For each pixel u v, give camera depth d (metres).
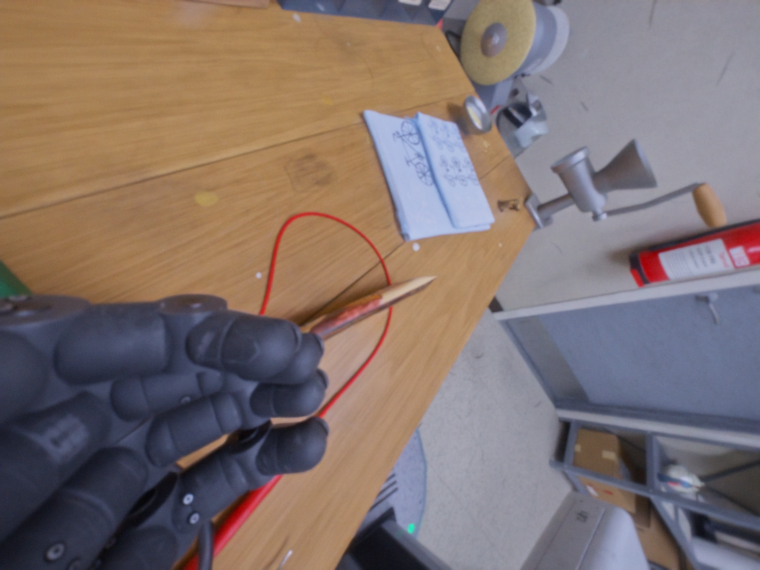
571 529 0.345
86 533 0.067
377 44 0.397
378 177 0.323
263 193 0.234
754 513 1.548
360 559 0.712
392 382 0.258
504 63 0.554
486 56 0.566
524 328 1.919
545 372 2.025
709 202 0.407
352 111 0.327
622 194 1.135
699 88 0.875
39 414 0.060
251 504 0.164
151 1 0.222
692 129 0.929
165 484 0.098
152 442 0.089
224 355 0.066
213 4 0.255
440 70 0.493
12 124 0.157
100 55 0.191
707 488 1.652
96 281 0.159
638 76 0.937
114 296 0.162
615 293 1.351
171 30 0.225
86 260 0.159
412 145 0.367
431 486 1.265
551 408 2.042
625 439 1.817
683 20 0.826
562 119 1.120
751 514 1.571
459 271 0.366
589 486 1.768
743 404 1.353
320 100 0.301
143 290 0.170
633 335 1.491
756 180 0.907
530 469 1.711
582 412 1.926
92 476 0.074
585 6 0.925
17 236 0.146
